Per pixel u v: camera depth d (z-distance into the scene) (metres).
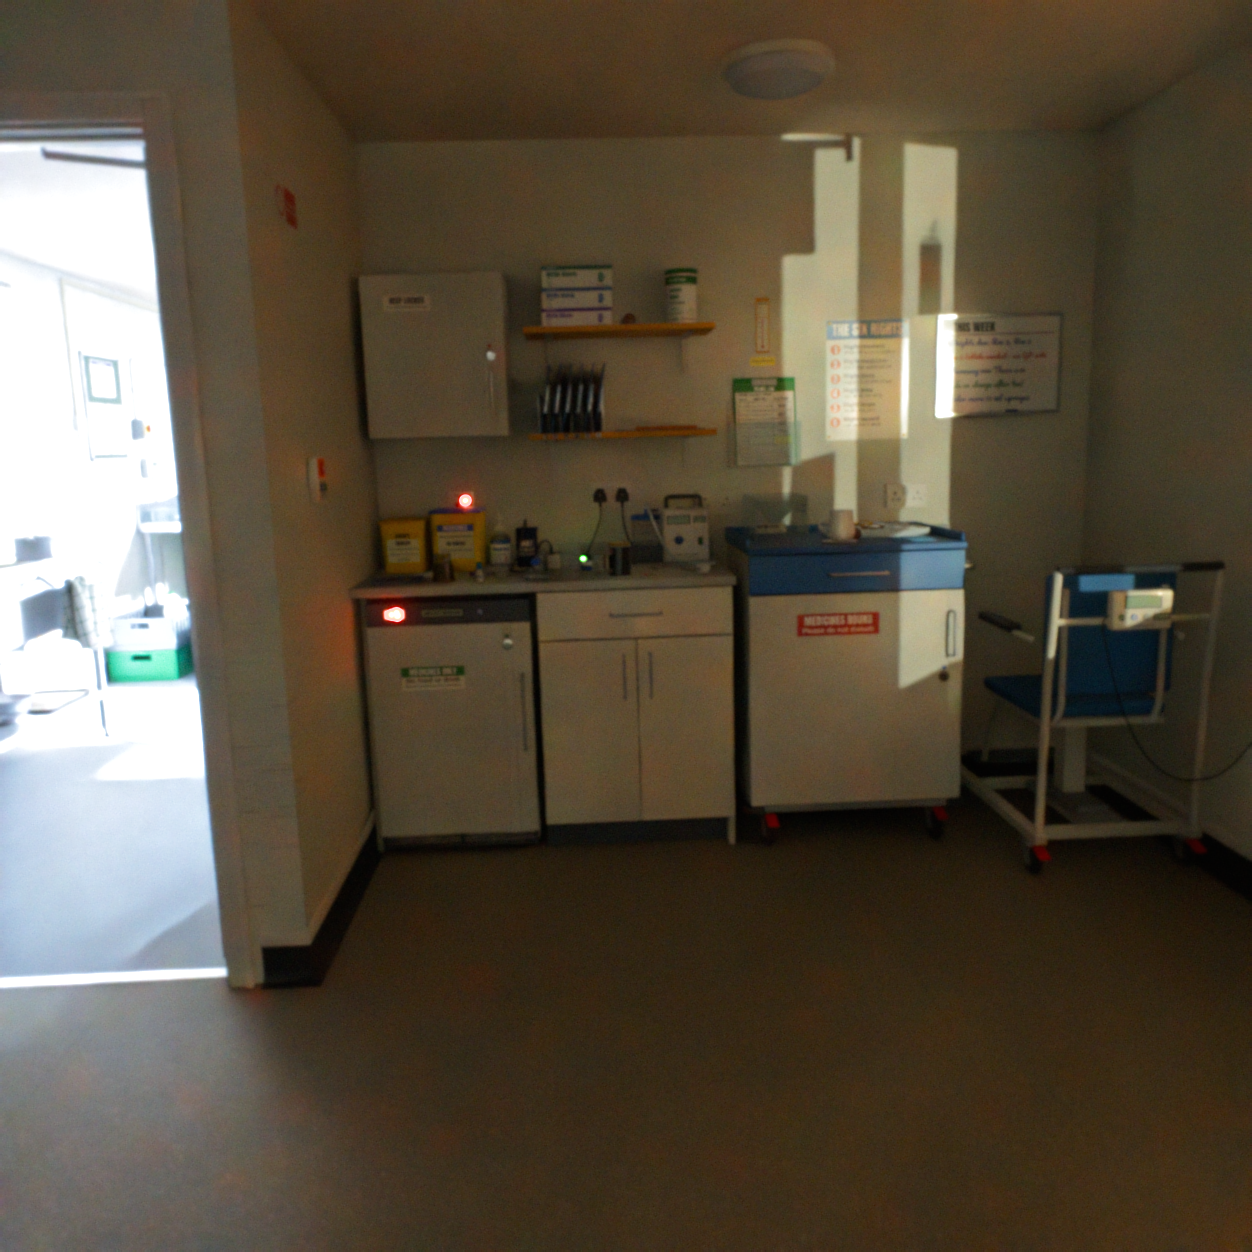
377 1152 1.986
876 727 3.327
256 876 2.588
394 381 3.407
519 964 2.688
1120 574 3.070
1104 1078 2.144
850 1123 2.028
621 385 3.720
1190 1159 1.901
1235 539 2.976
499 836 3.418
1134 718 3.162
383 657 3.295
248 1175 1.934
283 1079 2.226
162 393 7.211
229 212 2.331
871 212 3.658
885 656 3.289
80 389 6.019
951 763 3.357
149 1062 2.304
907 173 3.641
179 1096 2.178
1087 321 3.751
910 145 3.626
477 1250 1.737
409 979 2.629
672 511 3.578
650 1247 1.732
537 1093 2.152
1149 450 3.407
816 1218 1.785
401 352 3.392
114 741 4.911
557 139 3.576
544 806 3.854
